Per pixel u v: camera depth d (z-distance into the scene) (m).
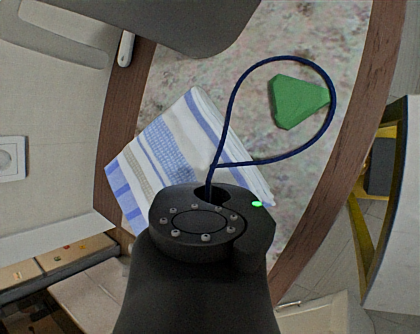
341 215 0.912
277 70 0.203
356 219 0.453
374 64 0.156
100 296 1.240
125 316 0.057
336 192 0.190
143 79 0.298
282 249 0.222
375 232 0.830
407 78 0.691
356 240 0.368
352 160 0.179
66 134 0.333
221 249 0.081
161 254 0.087
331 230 0.941
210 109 0.224
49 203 0.344
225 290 0.064
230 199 0.129
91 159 0.397
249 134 0.228
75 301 1.127
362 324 0.737
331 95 0.177
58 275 1.279
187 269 0.077
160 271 0.075
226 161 0.221
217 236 0.085
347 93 0.173
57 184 0.349
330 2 0.162
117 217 0.371
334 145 0.186
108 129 0.352
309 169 0.200
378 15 0.143
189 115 0.243
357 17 0.153
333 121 0.183
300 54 0.189
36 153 0.297
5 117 0.236
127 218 0.321
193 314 0.052
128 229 0.357
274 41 0.199
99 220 0.456
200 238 0.083
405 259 0.181
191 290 0.062
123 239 1.805
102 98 0.366
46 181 0.328
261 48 0.207
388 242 0.192
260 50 0.208
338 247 0.926
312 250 0.206
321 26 0.173
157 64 0.280
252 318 0.054
